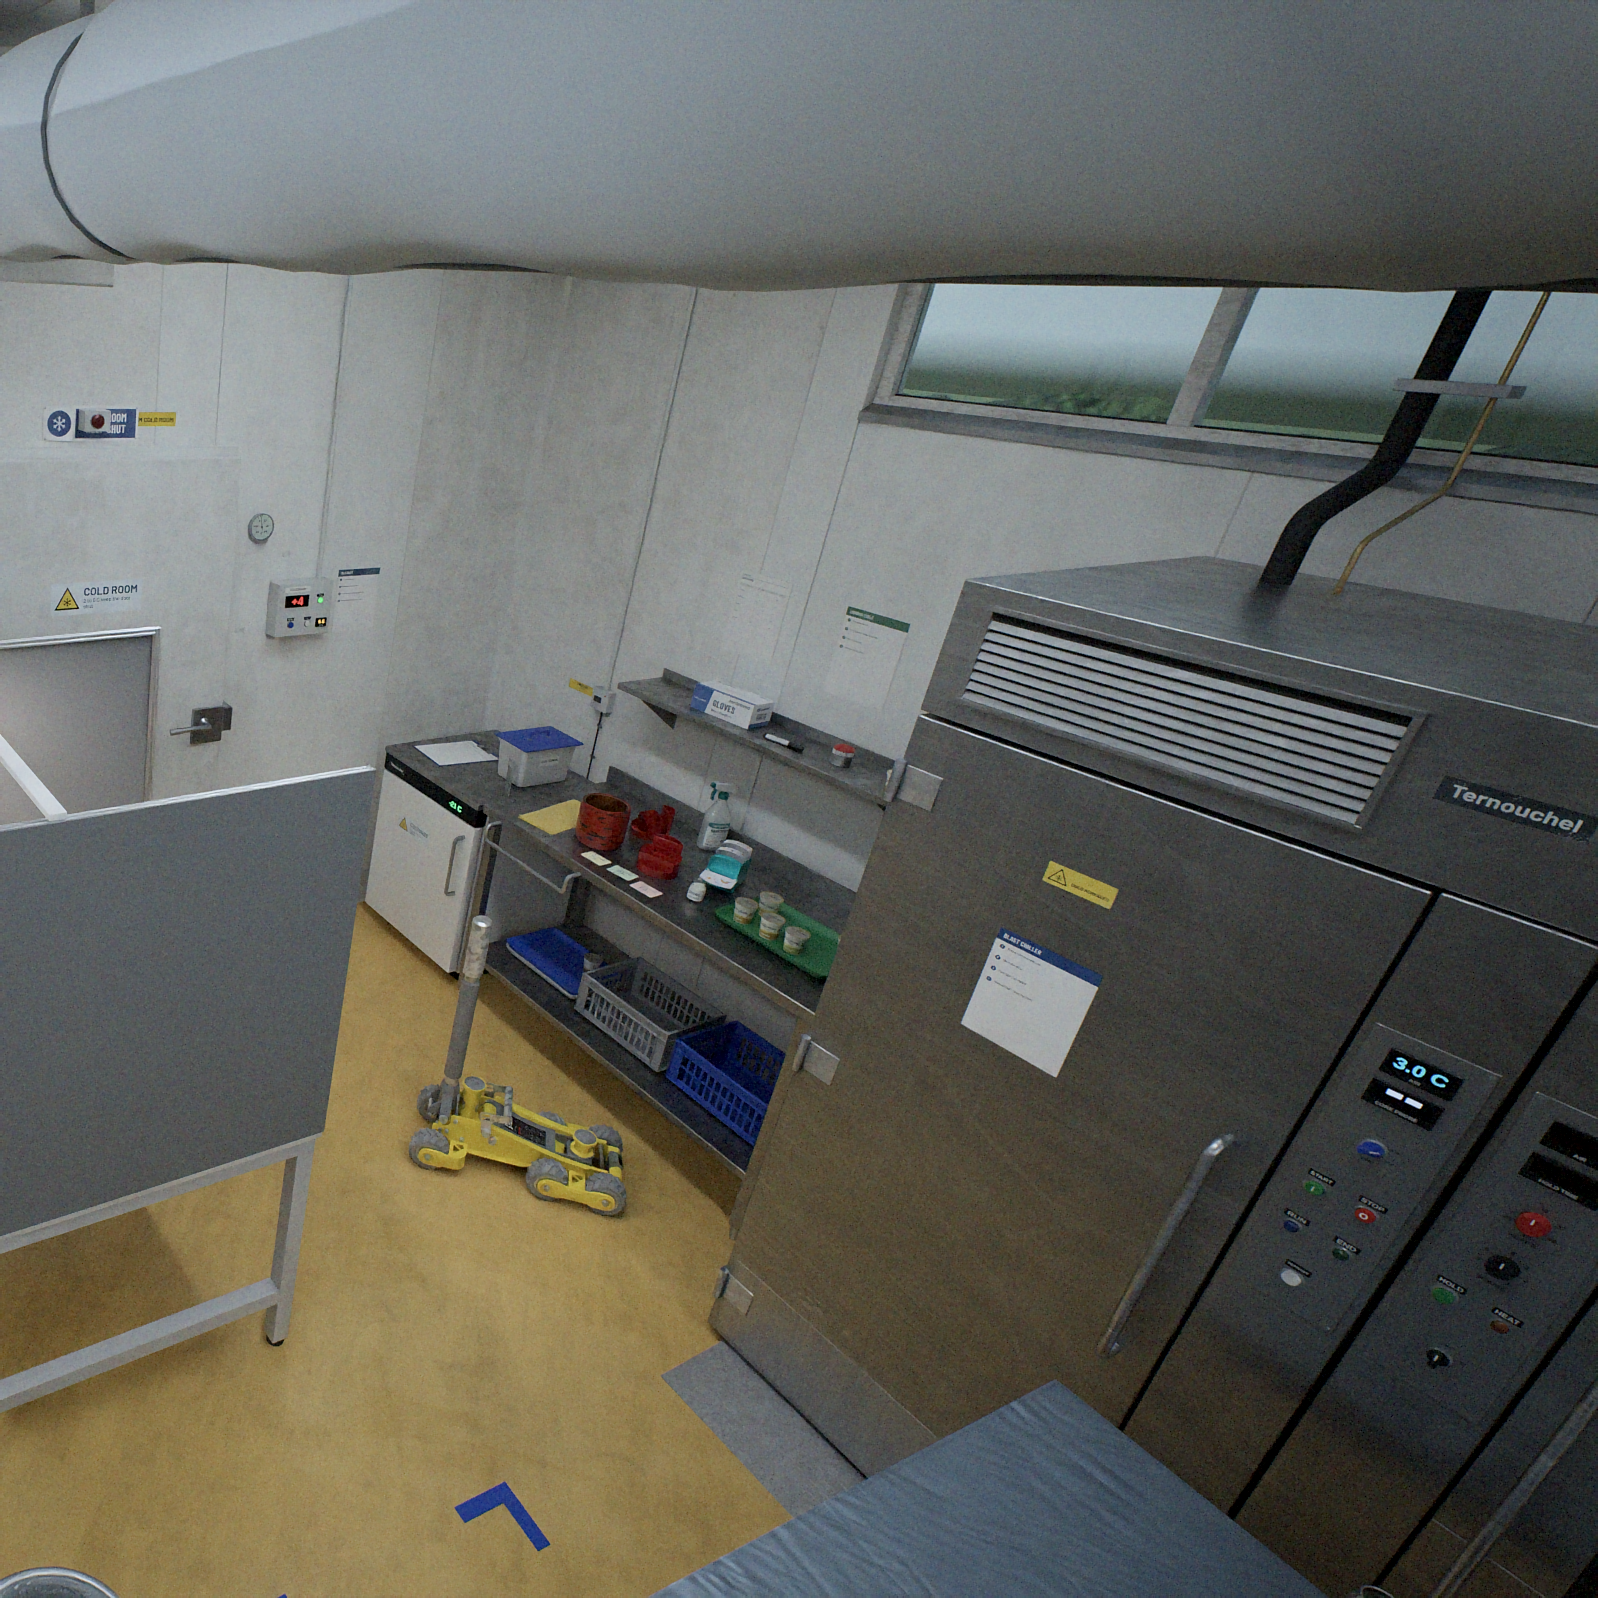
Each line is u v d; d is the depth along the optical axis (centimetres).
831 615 365.2
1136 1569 180.2
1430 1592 180.8
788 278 71.5
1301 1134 192.8
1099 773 215.0
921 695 342.0
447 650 497.9
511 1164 373.7
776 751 362.4
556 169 75.6
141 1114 243.7
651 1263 337.6
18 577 385.8
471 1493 269.2
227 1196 354.0
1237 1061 199.2
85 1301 314.2
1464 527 238.2
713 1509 269.1
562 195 76.6
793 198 63.5
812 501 366.4
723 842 378.0
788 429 371.0
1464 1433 179.5
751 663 394.5
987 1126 239.0
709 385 396.2
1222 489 272.2
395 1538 258.4
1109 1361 223.8
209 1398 288.6
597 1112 400.2
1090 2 46.1
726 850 373.9
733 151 63.7
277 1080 259.4
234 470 406.1
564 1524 263.6
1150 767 206.0
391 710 497.1
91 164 140.4
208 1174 263.7
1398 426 240.3
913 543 338.7
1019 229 56.2
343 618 465.7
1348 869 183.2
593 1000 406.5
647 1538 261.8
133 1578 247.3
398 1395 292.3
